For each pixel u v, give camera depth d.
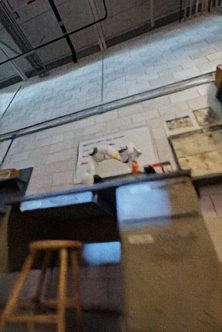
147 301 0.559
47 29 4.187
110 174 1.751
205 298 0.520
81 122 2.500
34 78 4.411
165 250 0.628
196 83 2.163
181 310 0.521
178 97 2.133
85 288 1.225
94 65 3.625
